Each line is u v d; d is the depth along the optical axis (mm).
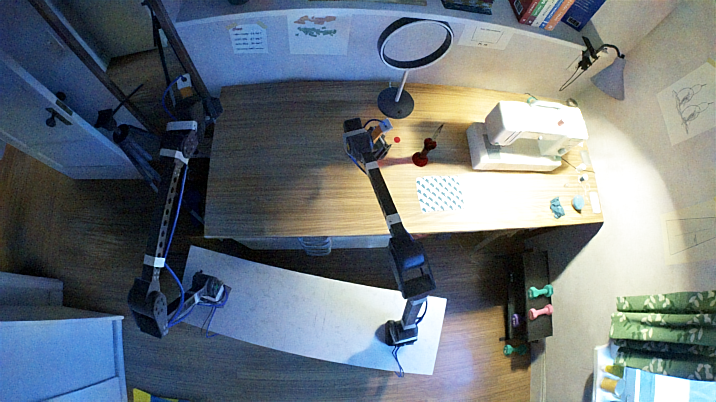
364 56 1150
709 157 646
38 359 866
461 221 1146
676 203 803
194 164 1903
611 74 659
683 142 754
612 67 655
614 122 1116
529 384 1677
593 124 1260
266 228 1088
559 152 1077
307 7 683
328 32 1011
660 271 868
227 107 1200
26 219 1676
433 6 717
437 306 1231
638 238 1001
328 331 1177
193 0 678
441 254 1870
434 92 1286
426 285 760
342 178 1155
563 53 1050
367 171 943
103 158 1497
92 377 1212
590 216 1199
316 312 1193
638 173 999
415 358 1169
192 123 719
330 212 1120
